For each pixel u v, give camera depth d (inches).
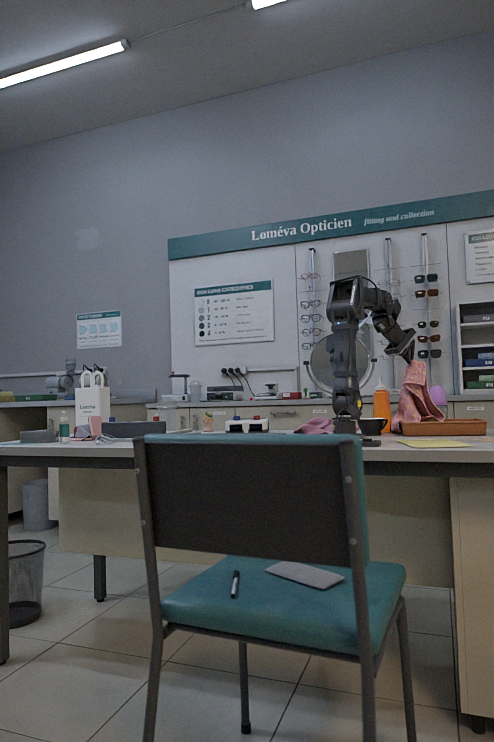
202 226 152.30
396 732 53.26
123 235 161.89
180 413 135.41
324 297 137.64
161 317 156.24
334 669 65.74
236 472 35.92
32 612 86.04
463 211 125.43
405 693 46.78
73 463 66.01
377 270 129.86
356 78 137.56
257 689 61.84
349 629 34.79
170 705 59.15
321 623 35.74
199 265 150.95
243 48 130.82
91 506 78.68
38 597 87.64
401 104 133.26
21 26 120.75
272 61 136.28
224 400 133.95
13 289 176.91
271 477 34.87
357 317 56.10
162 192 157.41
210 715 57.07
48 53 130.42
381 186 134.42
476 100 126.97
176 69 138.37
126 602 89.45
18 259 176.53
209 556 71.58
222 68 138.55
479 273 123.79
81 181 168.21
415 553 62.15
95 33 123.82
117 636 76.77
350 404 54.95
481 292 124.21
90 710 58.67
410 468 51.63
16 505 148.42
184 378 145.40
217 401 136.47
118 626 80.13
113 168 163.97
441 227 127.83
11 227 178.05
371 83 136.13
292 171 143.05
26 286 174.95
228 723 55.58
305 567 45.92
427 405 69.78
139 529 75.62
